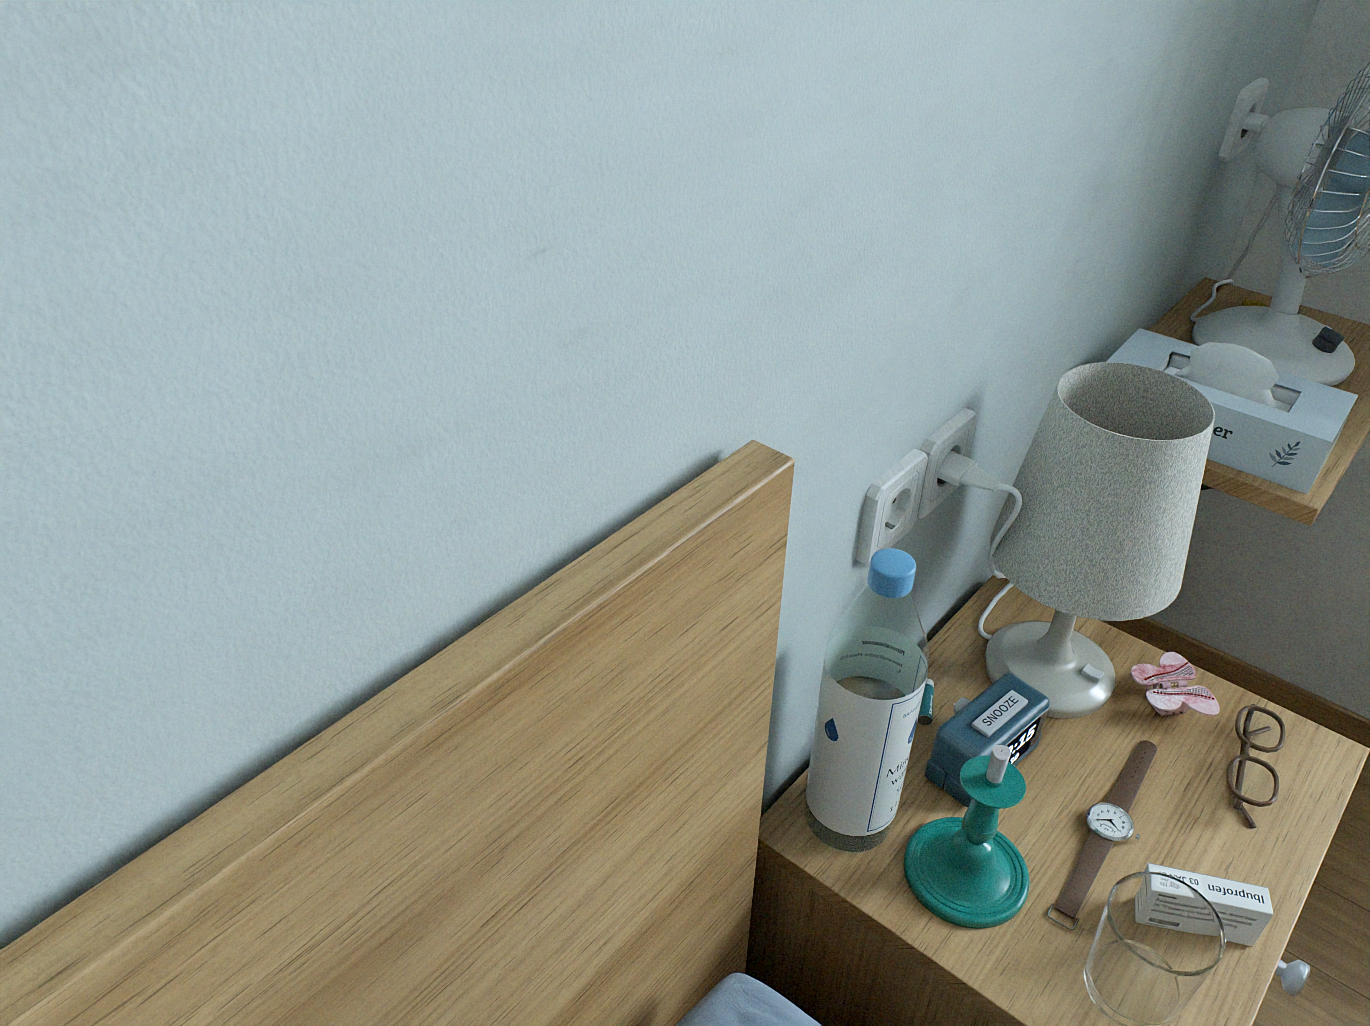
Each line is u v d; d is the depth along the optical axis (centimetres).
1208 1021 79.3
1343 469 109.0
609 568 54.5
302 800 42.8
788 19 52.5
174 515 37.3
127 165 31.3
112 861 41.5
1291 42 129.7
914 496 90.3
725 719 70.3
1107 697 103.4
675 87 48.2
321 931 46.1
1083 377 93.5
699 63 48.8
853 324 71.1
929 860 88.4
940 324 82.4
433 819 49.2
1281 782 97.1
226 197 34.1
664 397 57.6
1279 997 139.4
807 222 61.5
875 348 75.2
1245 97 120.6
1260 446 105.9
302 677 45.3
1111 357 113.8
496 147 41.7
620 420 55.4
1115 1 82.9
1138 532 87.3
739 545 61.6
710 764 71.4
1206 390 108.7
